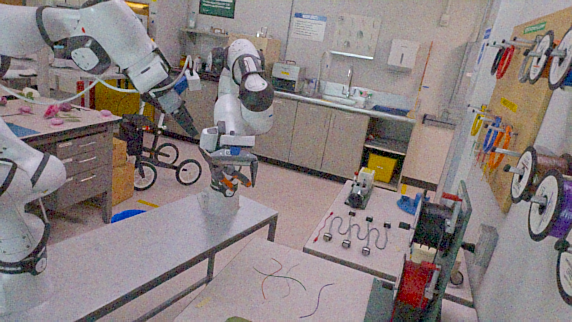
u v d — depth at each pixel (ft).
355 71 15.149
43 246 3.331
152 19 15.383
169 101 2.616
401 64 14.089
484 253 3.901
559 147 2.902
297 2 15.283
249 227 5.279
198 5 16.816
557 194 1.867
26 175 3.058
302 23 15.393
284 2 15.465
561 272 1.595
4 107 8.110
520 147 3.666
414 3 13.833
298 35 15.568
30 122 7.414
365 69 14.996
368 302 3.668
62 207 7.888
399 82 14.673
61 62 13.025
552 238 2.617
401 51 13.980
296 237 10.117
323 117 13.904
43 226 3.336
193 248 4.585
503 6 5.595
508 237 3.524
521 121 3.860
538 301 2.579
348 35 14.851
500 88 5.281
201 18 16.918
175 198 11.243
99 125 8.084
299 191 13.161
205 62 17.382
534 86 3.731
